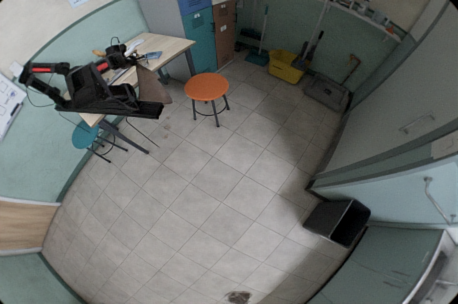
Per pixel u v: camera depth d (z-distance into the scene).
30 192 0.822
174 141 1.453
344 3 0.611
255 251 1.137
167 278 1.046
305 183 1.311
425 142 0.311
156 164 1.387
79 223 1.185
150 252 1.130
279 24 1.279
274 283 1.019
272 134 1.459
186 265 1.098
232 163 1.380
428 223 0.413
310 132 1.461
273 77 1.686
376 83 0.981
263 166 1.367
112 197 1.288
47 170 0.967
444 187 0.245
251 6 1.192
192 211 1.257
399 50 0.646
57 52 0.548
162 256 1.122
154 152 1.423
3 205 0.508
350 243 0.739
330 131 1.464
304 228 1.185
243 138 1.450
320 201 1.254
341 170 0.887
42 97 0.654
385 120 0.669
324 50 1.288
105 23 0.675
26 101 0.545
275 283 1.019
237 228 1.207
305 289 0.969
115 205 1.264
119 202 1.275
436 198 0.301
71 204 1.248
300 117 1.514
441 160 0.220
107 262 1.064
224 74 1.705
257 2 1.108
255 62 1.768
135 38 0.964
